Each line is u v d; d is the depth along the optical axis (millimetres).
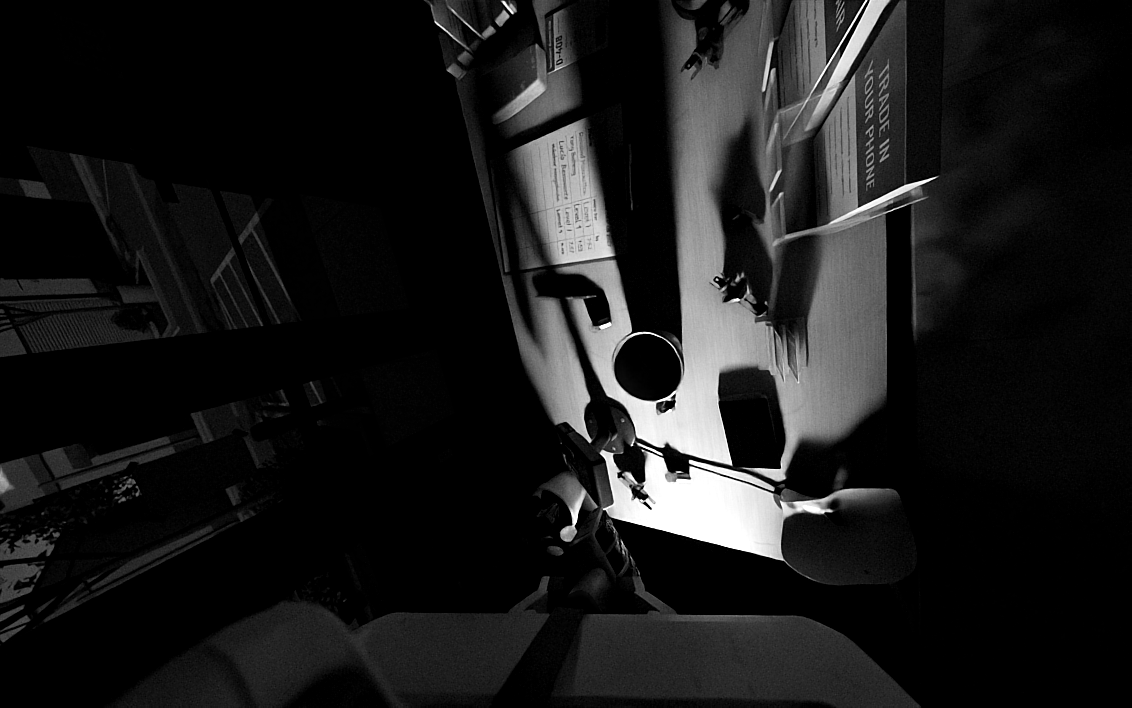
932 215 309
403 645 106
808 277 360
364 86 1748
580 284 525
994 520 344
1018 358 304
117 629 944
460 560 1541
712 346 438
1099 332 275
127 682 951
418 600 1769
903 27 155
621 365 445
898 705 80
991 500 341
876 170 196
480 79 494
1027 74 261
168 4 1139
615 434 550
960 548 366
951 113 286
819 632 107
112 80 1019
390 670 96
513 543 2485
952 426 342
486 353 2102
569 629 106
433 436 1947
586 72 430
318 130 1529
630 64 399
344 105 1646
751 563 1475
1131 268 259
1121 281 263
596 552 172
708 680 89
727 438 447
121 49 1040
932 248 315
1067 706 1013
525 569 2361
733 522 492
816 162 321
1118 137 247
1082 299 276
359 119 1708
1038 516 325
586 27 414
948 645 397
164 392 1057
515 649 103
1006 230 287
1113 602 313
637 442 549
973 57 272
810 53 243
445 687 89
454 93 1669
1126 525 296
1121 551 302
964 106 282
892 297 806
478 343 2118
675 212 417
